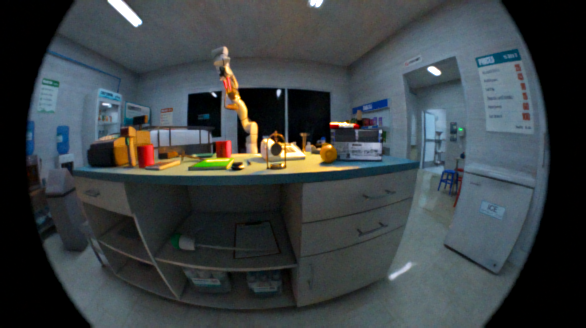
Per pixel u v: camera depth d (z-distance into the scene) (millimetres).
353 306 538
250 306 525
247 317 496
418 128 3848
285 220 854
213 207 959
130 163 464
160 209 567
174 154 809
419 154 3863
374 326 352
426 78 2752
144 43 1367
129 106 1712
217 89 2744
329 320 471
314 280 529
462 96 2026
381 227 507
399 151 1940
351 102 3217
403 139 1849
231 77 940
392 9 1078
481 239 354
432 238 906
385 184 530
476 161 720
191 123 2724
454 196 1554
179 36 1600
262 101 2996
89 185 285
